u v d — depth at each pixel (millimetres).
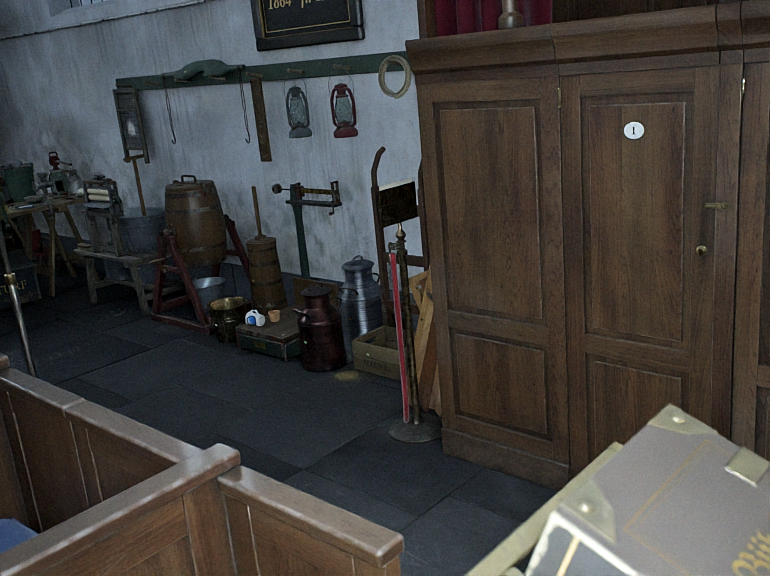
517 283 2891
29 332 5599
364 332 4572
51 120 6985
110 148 6455
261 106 4943
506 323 2967
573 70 2512
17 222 7806
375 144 4512
